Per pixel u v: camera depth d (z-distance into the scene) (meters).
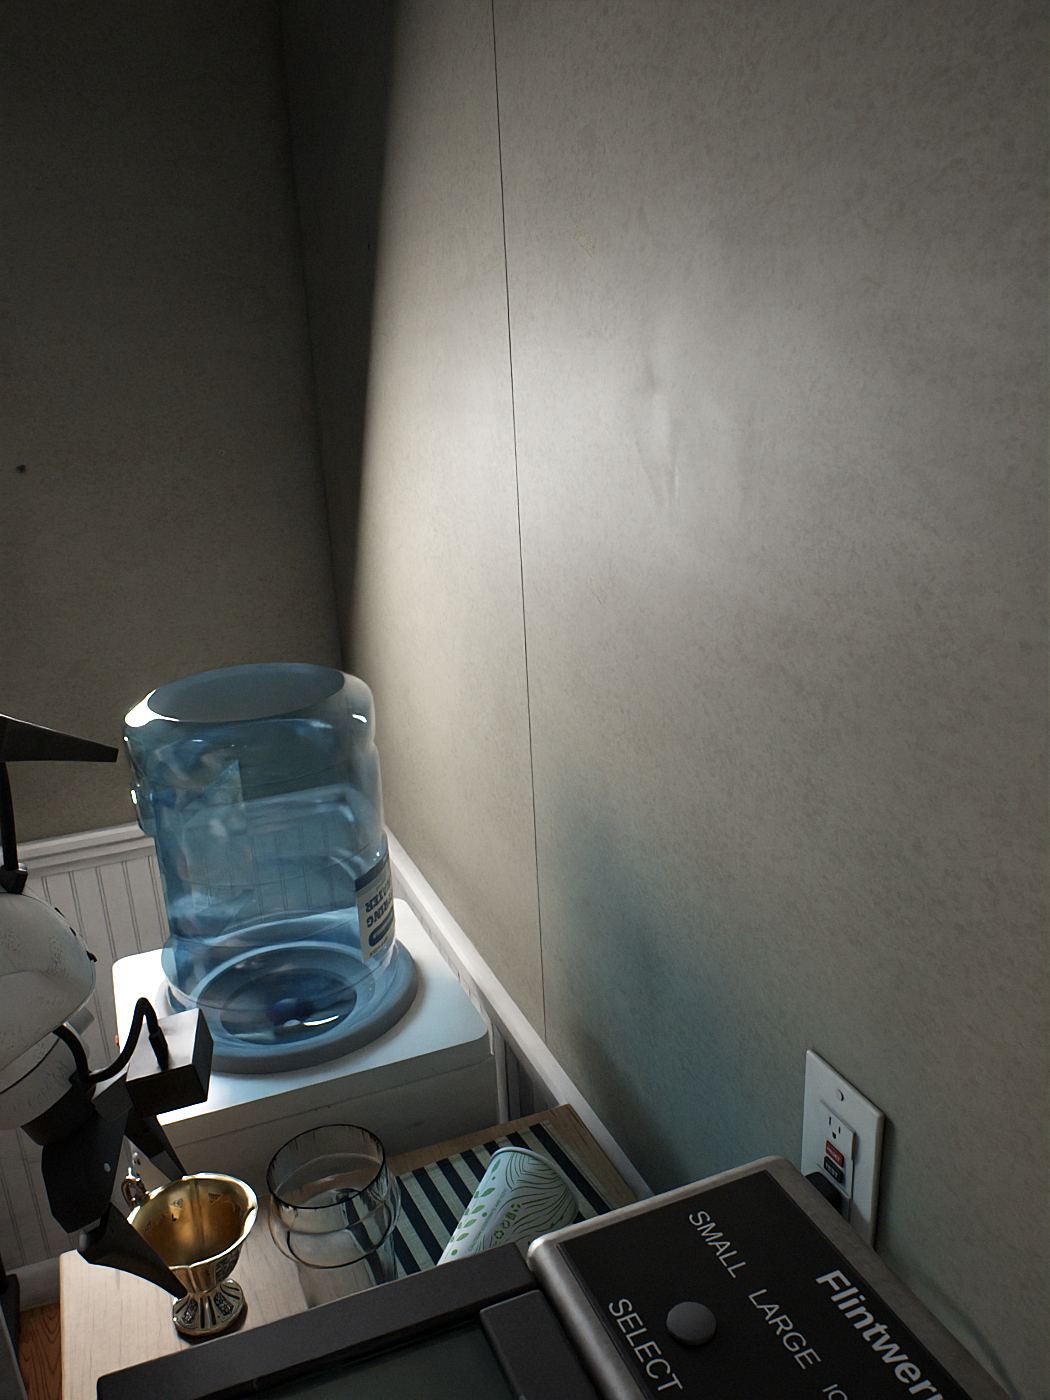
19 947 0.564
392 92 1.128
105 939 1.802
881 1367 0.398
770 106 0.564
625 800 0.872
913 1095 0.585
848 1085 0.636
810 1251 0.452
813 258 0.553
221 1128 0.947
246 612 1.755
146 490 1.650
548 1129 0.990
